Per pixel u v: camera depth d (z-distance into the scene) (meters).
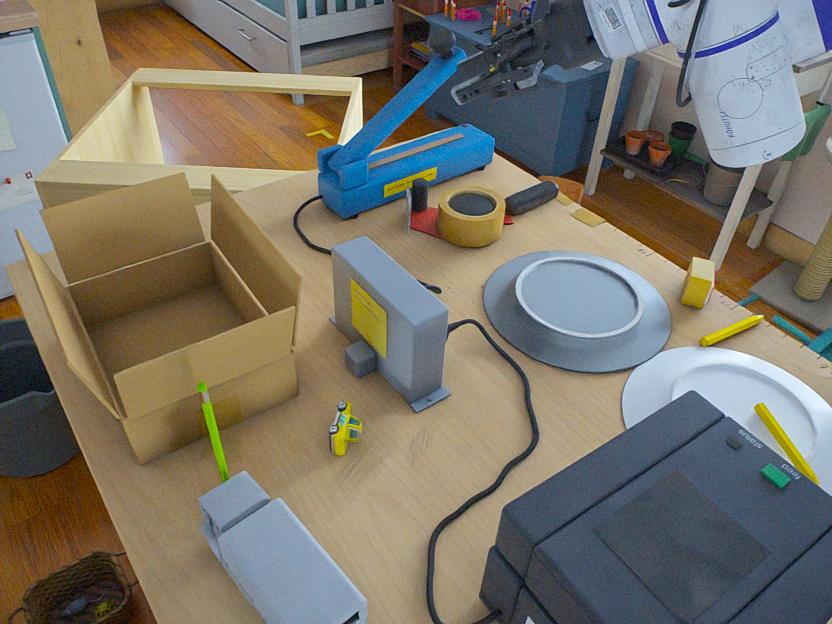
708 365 0.825
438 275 0.981
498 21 3.093
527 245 1.047
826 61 2.057
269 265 0.750
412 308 0.728
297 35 3.269
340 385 0.811
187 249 0.883
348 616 0.521
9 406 1.537
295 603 0.521
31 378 1.860
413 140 1.299
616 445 0.567
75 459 1.784
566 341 0.863
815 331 2.287
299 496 0.693
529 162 2.936
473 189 1.069
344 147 1.054
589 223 1.099
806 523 0.515
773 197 2.500
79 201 0.803
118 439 0.738
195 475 0.707
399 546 0.654
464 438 0.758
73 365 0.598
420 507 0.688
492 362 0.850
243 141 3.170
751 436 0.579
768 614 0.459
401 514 0.681
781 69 0.660
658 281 0.990
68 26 2.495
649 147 2.634
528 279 0.950
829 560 0.492
